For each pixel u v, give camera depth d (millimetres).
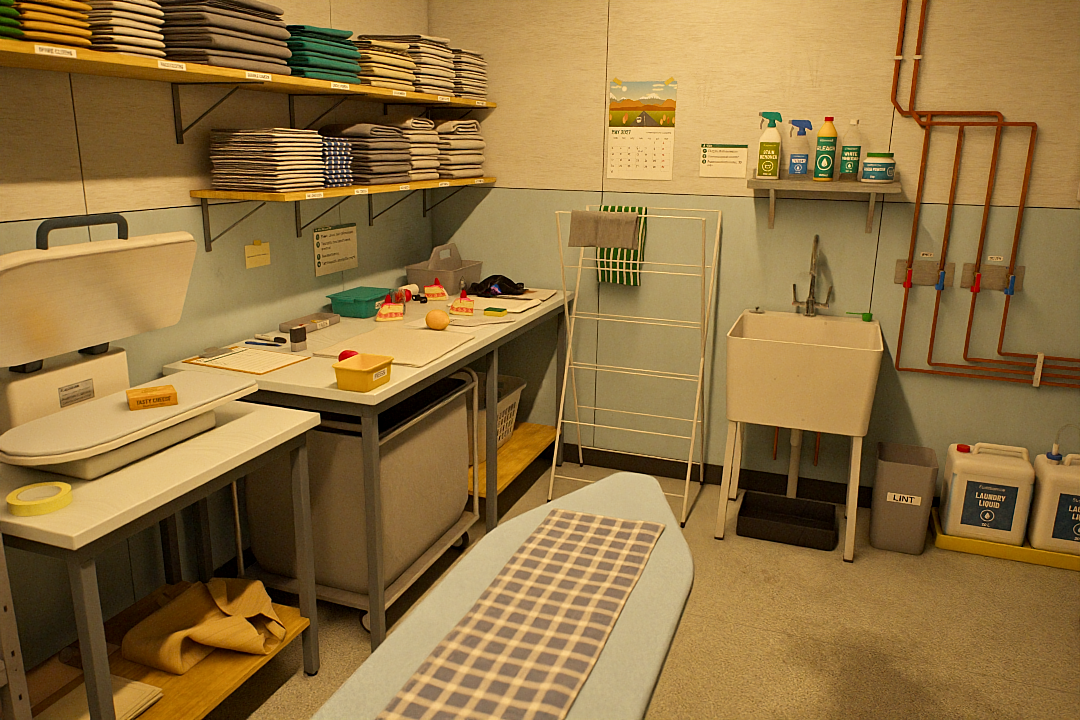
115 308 2029
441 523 2958
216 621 2194
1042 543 3185
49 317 1855
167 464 1907
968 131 3192
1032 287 3241
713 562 3164
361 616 2653
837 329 3419
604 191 3759
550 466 4078
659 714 2314
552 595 1266
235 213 2768
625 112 3630
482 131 3887
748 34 3384
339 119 3269
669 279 3741
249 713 2290
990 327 3327
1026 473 3149
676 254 3703
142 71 2050
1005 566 3171
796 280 3548
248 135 2476
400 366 2545
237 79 2273
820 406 3058
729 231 3597
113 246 1953
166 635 2138
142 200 2397
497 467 3534
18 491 1690
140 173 2380
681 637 2678
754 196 3527
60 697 2042
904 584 3027
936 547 3313
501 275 3797
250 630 2212
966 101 3171
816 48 3309
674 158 3606
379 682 1060
